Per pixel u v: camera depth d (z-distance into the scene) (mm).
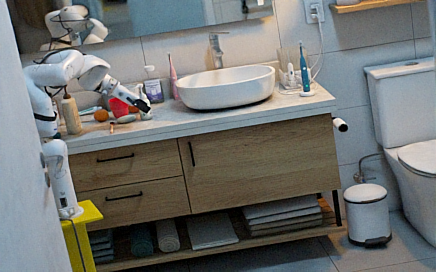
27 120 2432
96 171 3691
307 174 3804
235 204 3807
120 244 4099
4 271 1806
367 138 4296
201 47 4070
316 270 3891
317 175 3811
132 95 3596
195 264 4128
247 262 4070
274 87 3829
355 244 4080
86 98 4057
